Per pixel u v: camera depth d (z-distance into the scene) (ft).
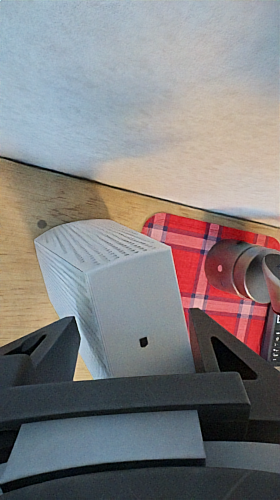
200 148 0.401
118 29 0.201
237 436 0.229
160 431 0.198
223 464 0.198
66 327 0.362
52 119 0.410
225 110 0.280
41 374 0.277
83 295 0.347
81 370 0.952
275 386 0.292
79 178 0.934
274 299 0.774
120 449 0.192
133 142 0.434
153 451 0.190
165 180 0.672
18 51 0.259
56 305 0.721
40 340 0.342
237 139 0.345
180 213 1.020
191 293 1.066
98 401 0.210
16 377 0.234
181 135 0.366
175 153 0.446
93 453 0.192
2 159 0.805
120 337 0.324
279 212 0.827
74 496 0.172
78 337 0.415
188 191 0.760
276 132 0.308
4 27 0.235
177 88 0.257
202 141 0.373
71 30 0.214
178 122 0.328
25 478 0.190
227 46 0.196
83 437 0.200
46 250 0.574
